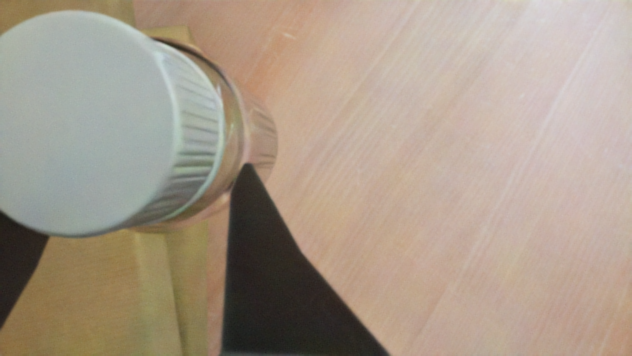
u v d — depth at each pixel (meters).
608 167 0.389
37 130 0.071
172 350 0.254
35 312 0.234
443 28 0.425
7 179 0.071
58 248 0.243
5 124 0.071
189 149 0.075
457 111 0.406
